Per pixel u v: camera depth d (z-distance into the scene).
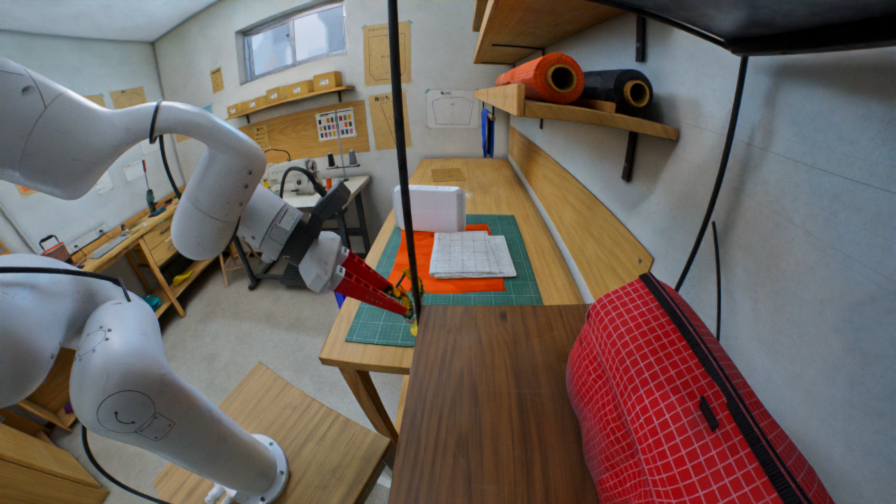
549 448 0.158
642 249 0.382
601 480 0.113
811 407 0.079
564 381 0.207
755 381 0.138
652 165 0.342
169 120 0.127
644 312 0.145
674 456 0.074
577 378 0.170
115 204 1.197
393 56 0.166
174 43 1.208
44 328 0.067
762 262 0.149
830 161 0.076
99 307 0.132
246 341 1.528
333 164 1.784
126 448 0.664
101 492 0.428
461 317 0.280
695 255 0.238
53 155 0.063
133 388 0.106
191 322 1.613
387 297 0.389
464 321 0.275
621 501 0.092
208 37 1.245
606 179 0.508
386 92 1.613
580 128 0.613
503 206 1.106
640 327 0.138
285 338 1.583
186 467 0.150
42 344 0.062
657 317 0.137
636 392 0.112
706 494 0.052
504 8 0.398
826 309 0.082
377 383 1.346
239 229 0.277
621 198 0.452
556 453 0.154
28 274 0.069
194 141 1.760
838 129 0.066
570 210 0.722
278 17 1.316
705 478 0.057
